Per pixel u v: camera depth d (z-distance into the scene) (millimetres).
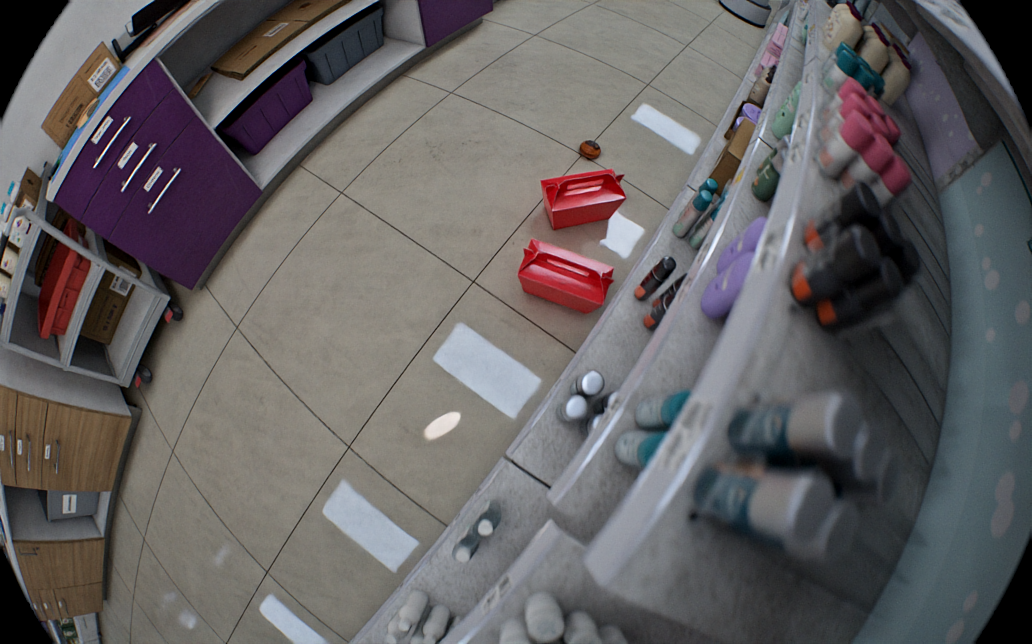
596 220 1161
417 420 1021
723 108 1345
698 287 585
